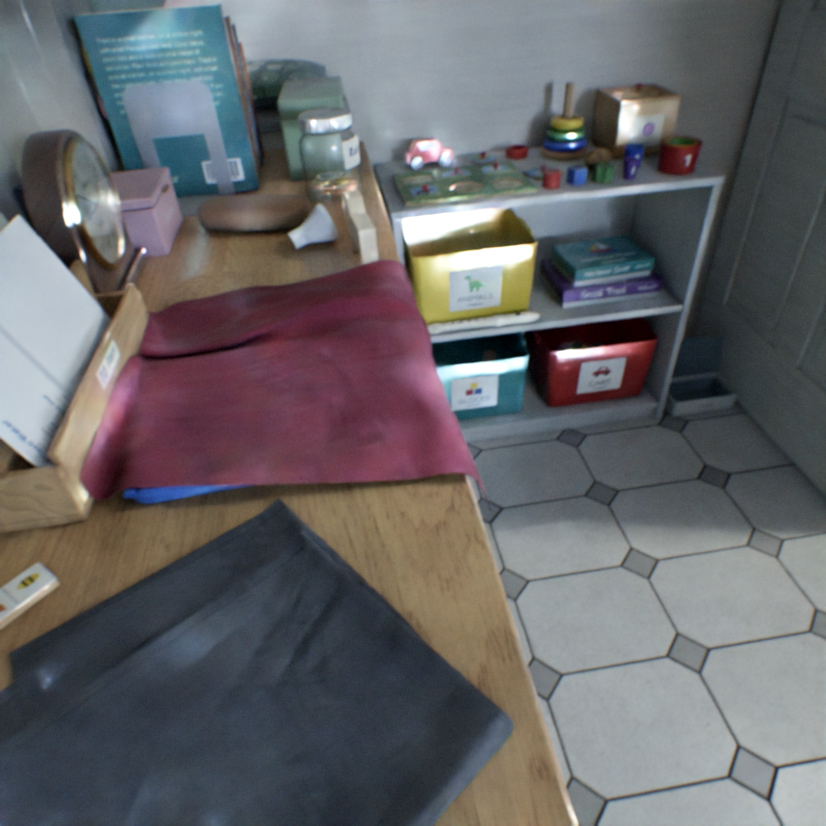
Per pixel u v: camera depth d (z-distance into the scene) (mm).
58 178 579
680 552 1452
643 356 1717
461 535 408
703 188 1434
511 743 303
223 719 316
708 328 1961
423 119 1553
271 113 1209
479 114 1565
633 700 1186
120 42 834
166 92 874
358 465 449
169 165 939
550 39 1484
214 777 294
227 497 448
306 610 364
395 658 337
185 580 389
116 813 284
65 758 305
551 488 1638
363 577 383
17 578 391
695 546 1463
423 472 447
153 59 852
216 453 466
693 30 1518
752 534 1484
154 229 779
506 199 1338
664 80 1581
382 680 328
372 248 718
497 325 1542
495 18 1440
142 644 355
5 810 289
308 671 334
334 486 450
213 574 391
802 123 1467
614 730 1145
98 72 852
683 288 1577
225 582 386
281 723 313
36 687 338
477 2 1414
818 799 1039
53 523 433
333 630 353
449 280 1483
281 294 670
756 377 1757
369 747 301
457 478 450
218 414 504
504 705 318
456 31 1444
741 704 1169
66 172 587
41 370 467
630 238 1828
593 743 1129
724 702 1174
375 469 449
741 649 1255
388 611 359
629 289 1601
